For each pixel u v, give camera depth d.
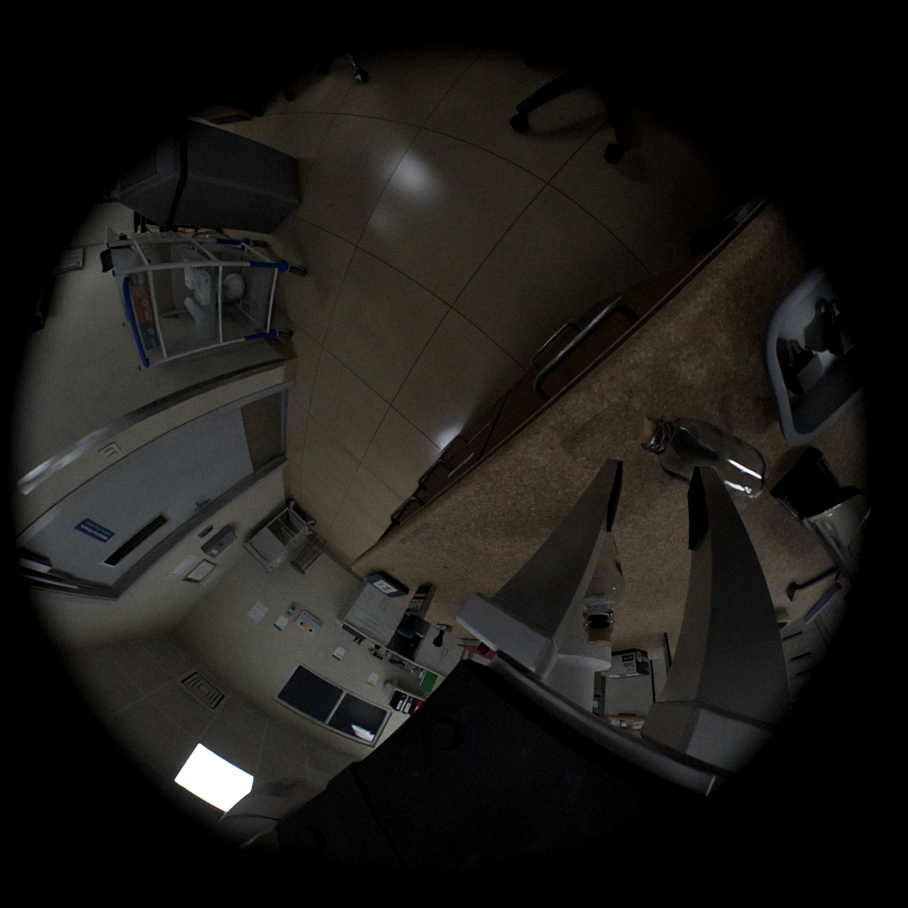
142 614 0.739
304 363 1.197
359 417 1.265
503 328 0.709
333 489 1.937
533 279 0.567
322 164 0.431
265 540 2.159
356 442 1.406
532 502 0.171
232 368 0.856
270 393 1.191
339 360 1.081
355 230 0.633
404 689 2.532
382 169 0.434
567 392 0.128
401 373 0.988
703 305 0.052
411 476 1.369
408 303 0.779
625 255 0.390
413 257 0.654
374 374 1.049
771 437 0.054
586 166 0.256
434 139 0.321
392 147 0.363
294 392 1.398
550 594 0.052
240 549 2.159
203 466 1.077
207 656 1.376
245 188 0.332
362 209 0.565
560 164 0.283
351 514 2.070
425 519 0.244
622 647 0.264
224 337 0.901
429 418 1.073
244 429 1.286
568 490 0.150
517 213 0.444
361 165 0.429
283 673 1.843
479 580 0.280
